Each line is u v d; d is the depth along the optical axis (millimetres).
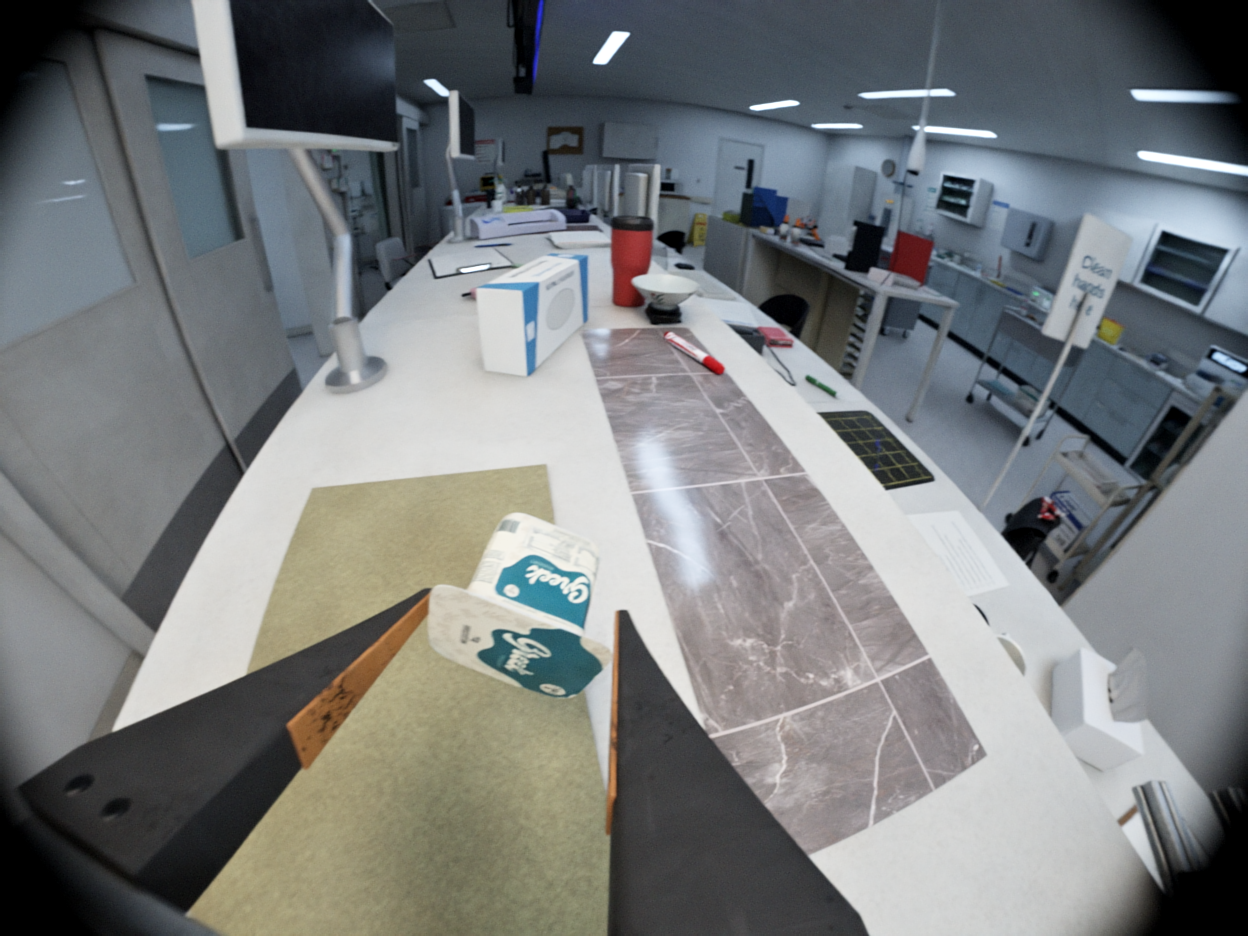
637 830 57
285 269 3149
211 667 216
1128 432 2277
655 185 1448
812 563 339
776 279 3527
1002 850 140
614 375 586
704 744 81
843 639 280
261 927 103
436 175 5774
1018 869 128
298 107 257
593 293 894
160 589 1110
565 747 218
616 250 759
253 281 1806
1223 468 598
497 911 138
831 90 3372
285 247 3028
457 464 425
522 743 218
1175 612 720
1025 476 2188
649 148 5928
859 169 5438
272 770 58
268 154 2470
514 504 380
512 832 174
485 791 192
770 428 500
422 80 3559
